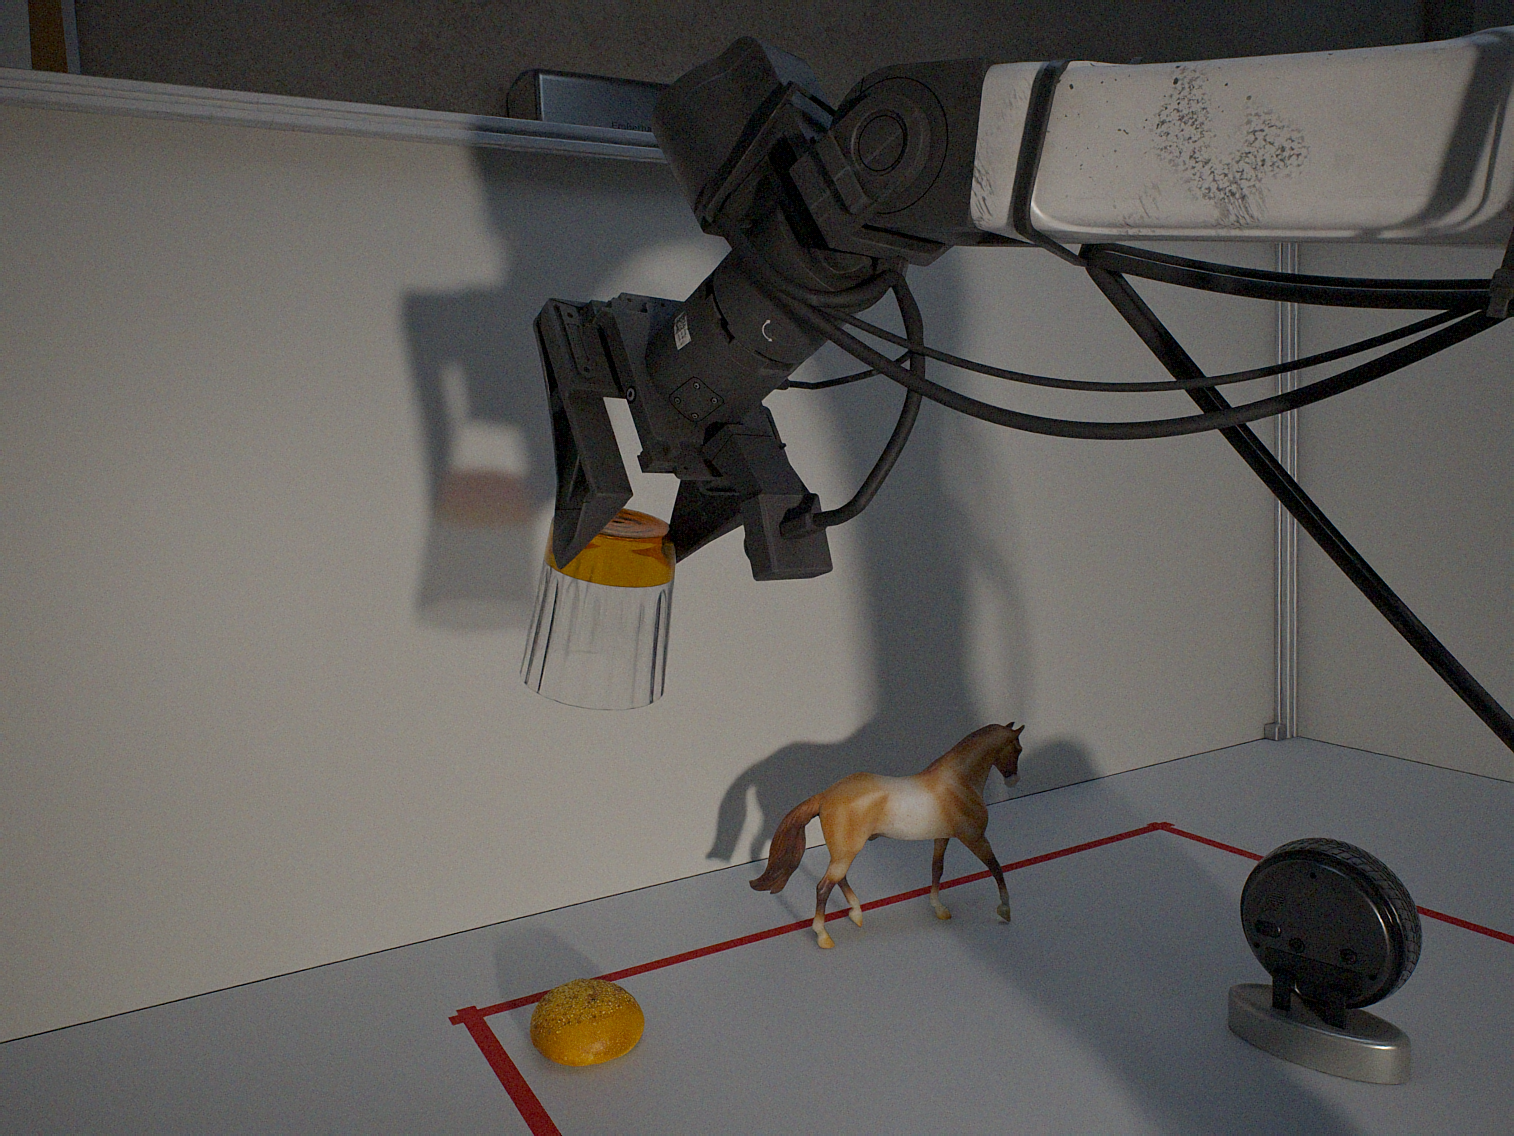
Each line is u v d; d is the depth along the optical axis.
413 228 0.890
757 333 0.488
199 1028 0.802
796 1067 0.717
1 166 0.760
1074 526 1.248
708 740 1.047
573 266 0.955
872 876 1.028
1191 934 0.881
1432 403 1.249
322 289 0.861
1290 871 0.706
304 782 0.879
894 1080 0.697
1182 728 1.354
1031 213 0.402
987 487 1.186
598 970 0.864
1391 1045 0.667
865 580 1.119
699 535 0.609
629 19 1.769
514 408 0.939
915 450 1.138
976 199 0.409
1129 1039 0.732
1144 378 1.285
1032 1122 0.648
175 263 0.813
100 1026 0.811
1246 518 1.384
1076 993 0.796
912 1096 0.679
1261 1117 0.643
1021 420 0.449
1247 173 0.364
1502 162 0.319
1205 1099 0.663
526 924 0.956
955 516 1.168
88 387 0.792
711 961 0.871
